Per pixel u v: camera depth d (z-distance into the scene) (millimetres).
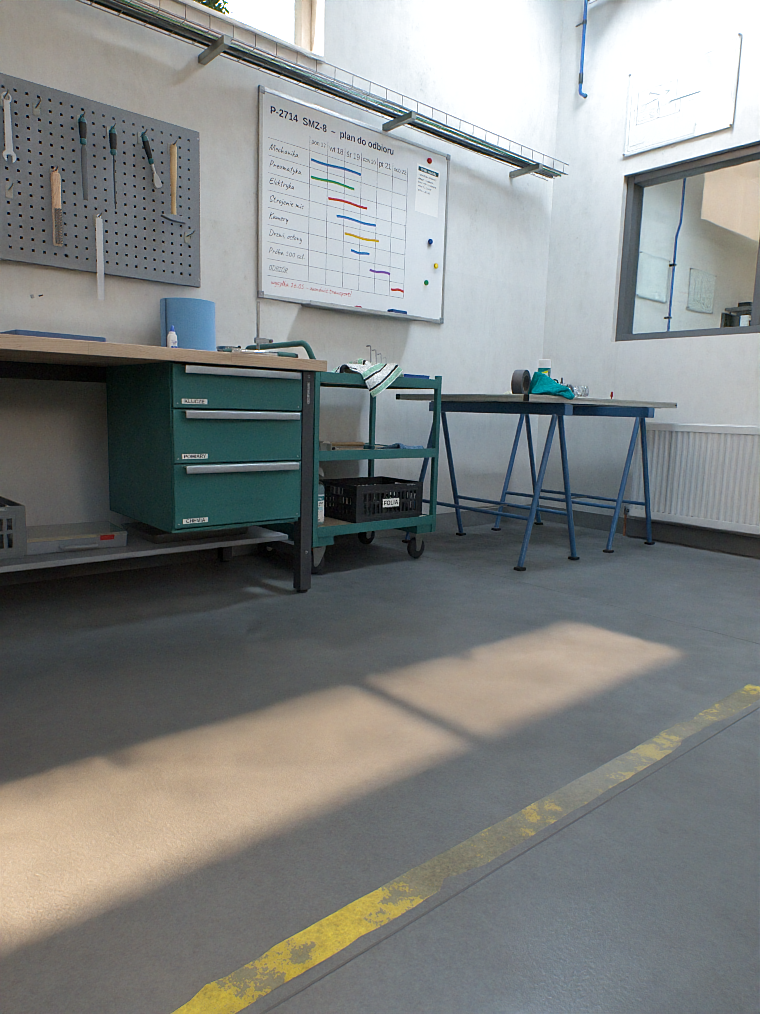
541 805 1264
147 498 2431
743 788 1343
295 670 1876
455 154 3838
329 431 3531
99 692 1697
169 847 1114
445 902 1008
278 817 1204
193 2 2791
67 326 2669
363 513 3302
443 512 4148
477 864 1094
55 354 2026
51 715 1567
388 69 3475
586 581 2973
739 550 3678
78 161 2575
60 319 2649
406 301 3732
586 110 4188
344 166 3368
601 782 1349
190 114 2867
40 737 1463
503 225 4159
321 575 2941
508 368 4358
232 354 2291
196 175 2869
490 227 4090
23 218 2484
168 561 3054
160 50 2757
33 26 2467
